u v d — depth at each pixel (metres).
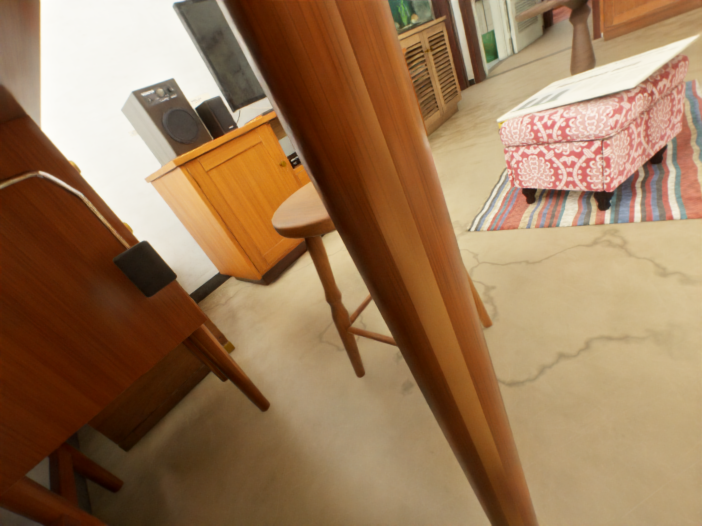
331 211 0.102
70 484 0.623
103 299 0.548
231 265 1.445
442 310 0.112
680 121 0.883
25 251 0.478
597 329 0.614
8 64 0.329
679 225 0.736
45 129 1.206
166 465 0.801
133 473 0.827
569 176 0.874
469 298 0.122
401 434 0.608
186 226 1.478
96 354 0.545
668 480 0.409
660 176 0.900
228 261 1.434
